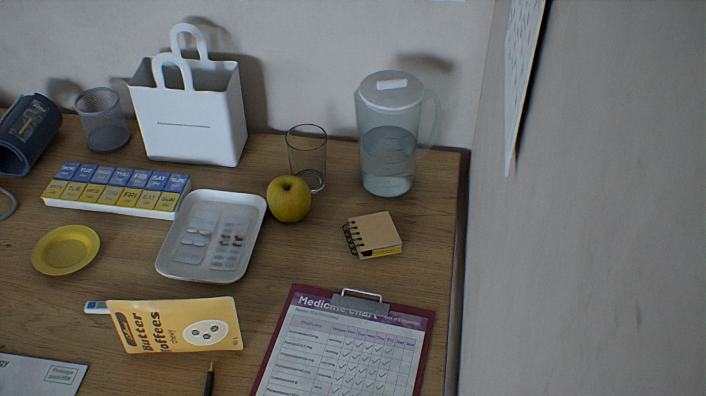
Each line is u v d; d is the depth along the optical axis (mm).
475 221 1012
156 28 1253
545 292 391
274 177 1270
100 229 1180
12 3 1264
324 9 1173
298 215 1167
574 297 317
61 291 1086
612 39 298
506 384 505
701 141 185
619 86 278
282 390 958
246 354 1004
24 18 1283
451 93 1253
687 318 182
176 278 1092
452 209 1211
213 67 1248
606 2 317
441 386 966
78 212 1208
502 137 742
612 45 296
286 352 1001
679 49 211
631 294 232
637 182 239
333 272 1112
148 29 1258
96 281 1100
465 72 1217
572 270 327
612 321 251
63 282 1099
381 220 1162
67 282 1098
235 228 1174
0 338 1024
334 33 1203
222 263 1119
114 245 1154
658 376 198
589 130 324
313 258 1133
